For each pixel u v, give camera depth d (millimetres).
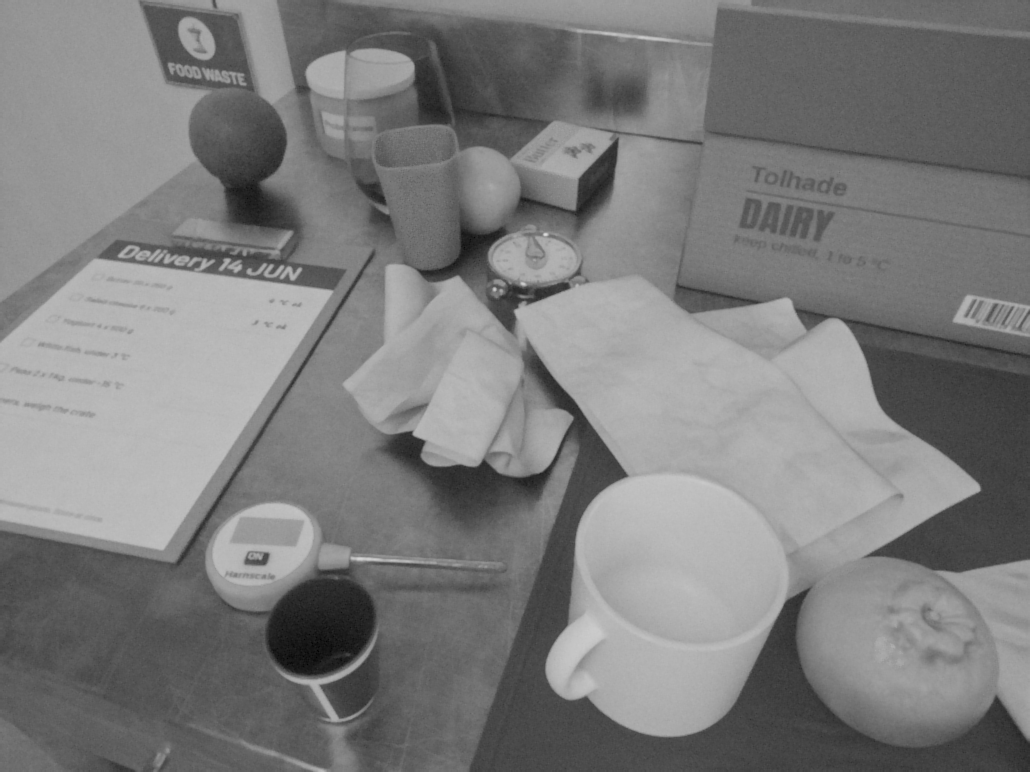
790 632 379
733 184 525
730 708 344
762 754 336
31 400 496
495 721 346
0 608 391
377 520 430
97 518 426
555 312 533
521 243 590
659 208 685
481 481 451
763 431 436
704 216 549
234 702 354
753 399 459
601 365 498
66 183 1158
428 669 366
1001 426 484
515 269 564
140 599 394
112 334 546
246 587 377
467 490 446
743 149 506
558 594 394
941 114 427
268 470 458
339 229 659
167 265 610
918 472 442
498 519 431
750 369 472
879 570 326
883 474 440
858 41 397
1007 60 381
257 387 505
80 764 695
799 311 573
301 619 340
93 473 450
